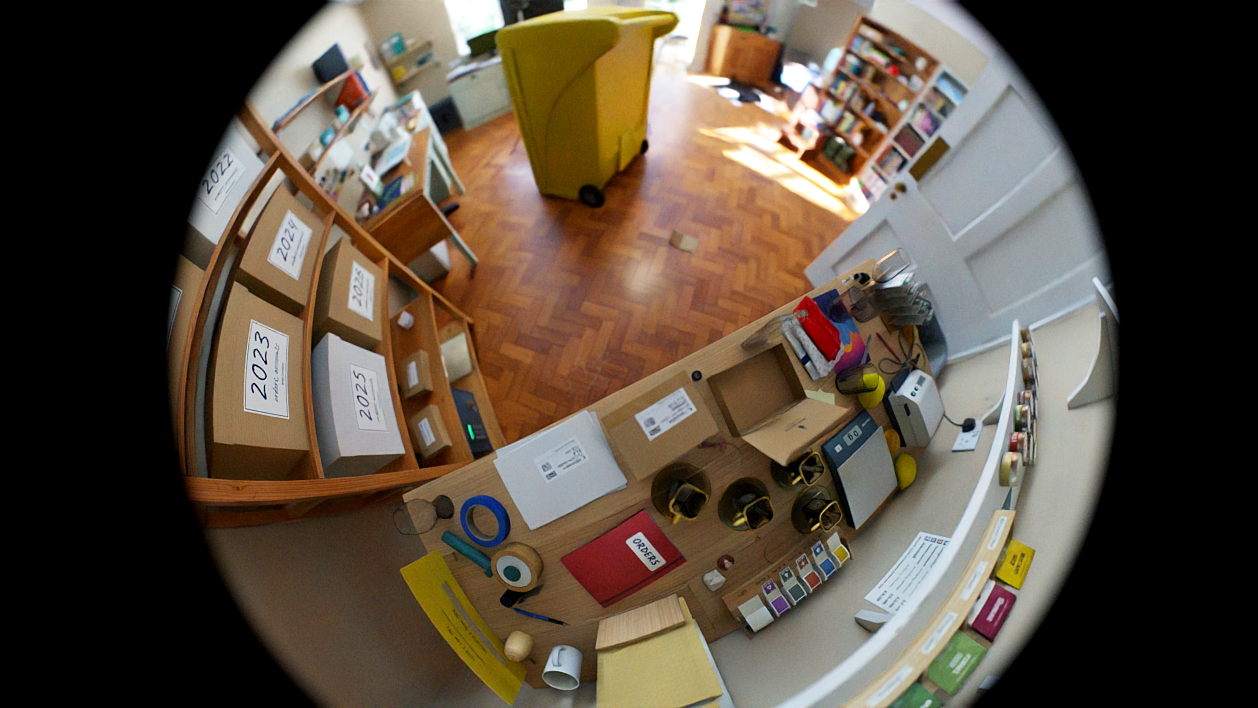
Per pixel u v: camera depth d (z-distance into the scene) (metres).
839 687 0.073
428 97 1.543
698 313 1.565
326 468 0.304
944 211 0.571
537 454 0.484
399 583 0.458
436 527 0.431
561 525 0.462
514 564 0.390
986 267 0.464
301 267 0.280
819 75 1.747
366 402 0.471
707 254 1.674
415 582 0.285
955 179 0.431
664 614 0.365
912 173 0.624
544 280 1.568
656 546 0.450
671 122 2.101
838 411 0.401
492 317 1.494
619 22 0.491
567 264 1.602
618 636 0.331
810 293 0.619
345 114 0.416
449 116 1.853
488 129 2.037
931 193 0.591
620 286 1.580
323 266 0.423
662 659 0.263
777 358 0.563
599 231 1.675
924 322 0.488
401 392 0.901
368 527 0.483
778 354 0.554
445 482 0.461
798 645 0.274
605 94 0.964
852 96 1.207
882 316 0.616
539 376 1.429
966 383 0.557
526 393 1.401
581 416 0.507
